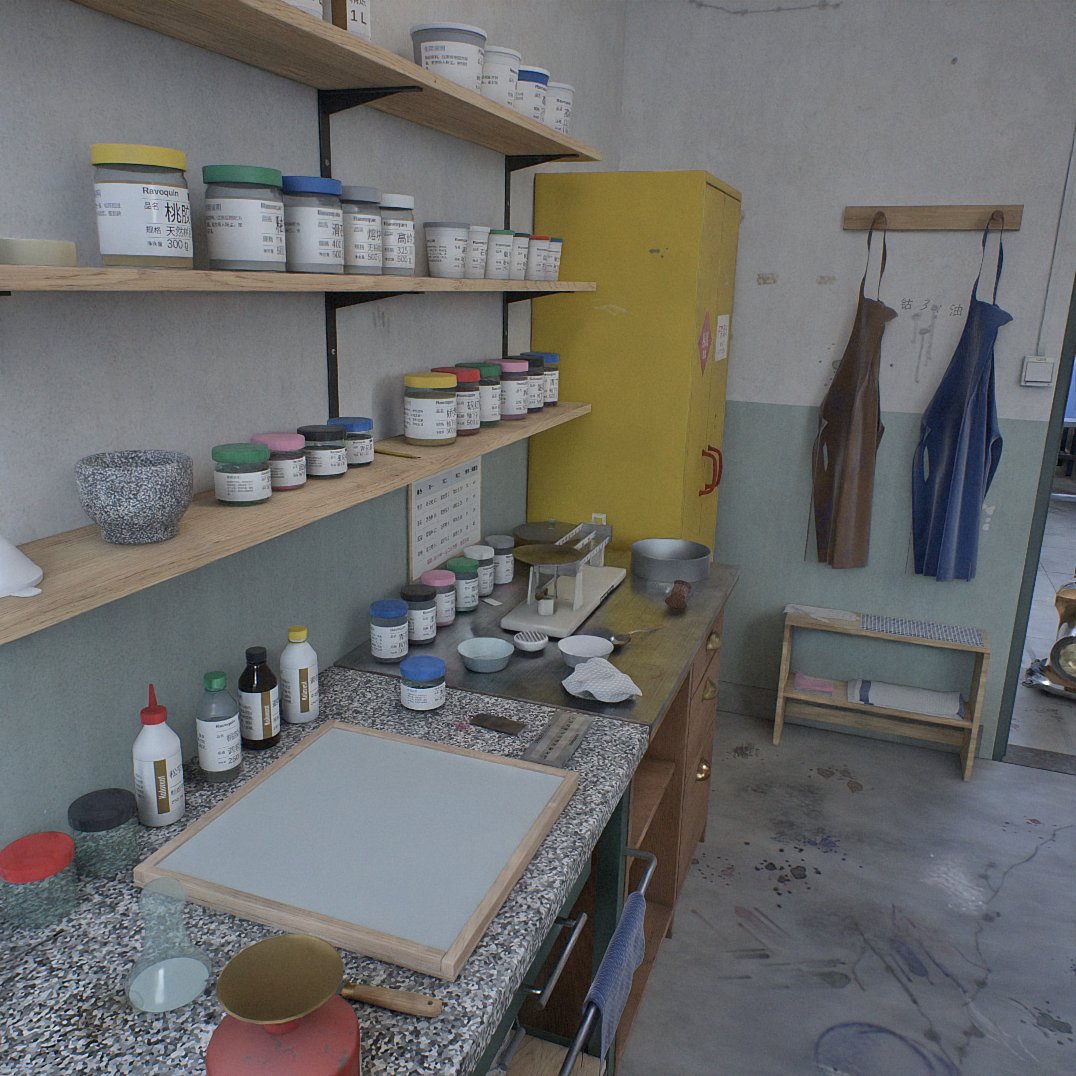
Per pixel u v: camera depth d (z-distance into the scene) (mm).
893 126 2807
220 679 1309
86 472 1041
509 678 1706
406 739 1422
